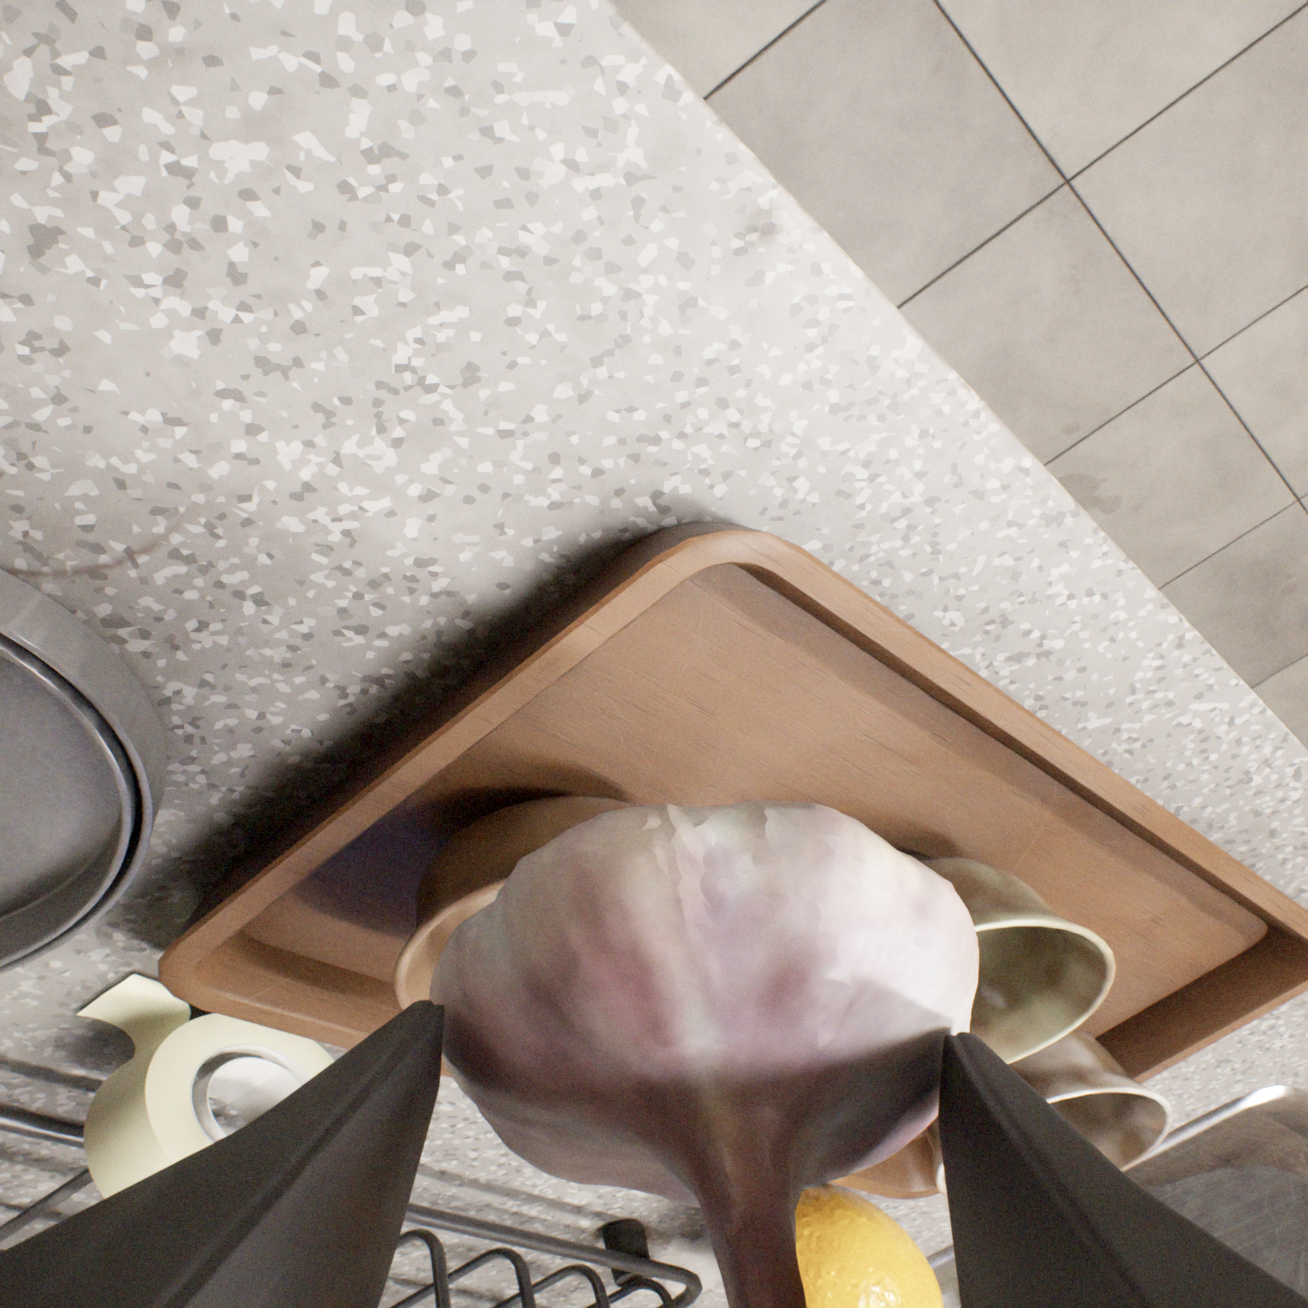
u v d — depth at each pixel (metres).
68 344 0.159
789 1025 0.095
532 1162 0.109
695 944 0.097
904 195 1.011
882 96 0.955
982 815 0.257
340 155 0.152
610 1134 0.098
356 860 0.225
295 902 0.228
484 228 0.161
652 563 0.179
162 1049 0.225
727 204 0.166
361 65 0.146
